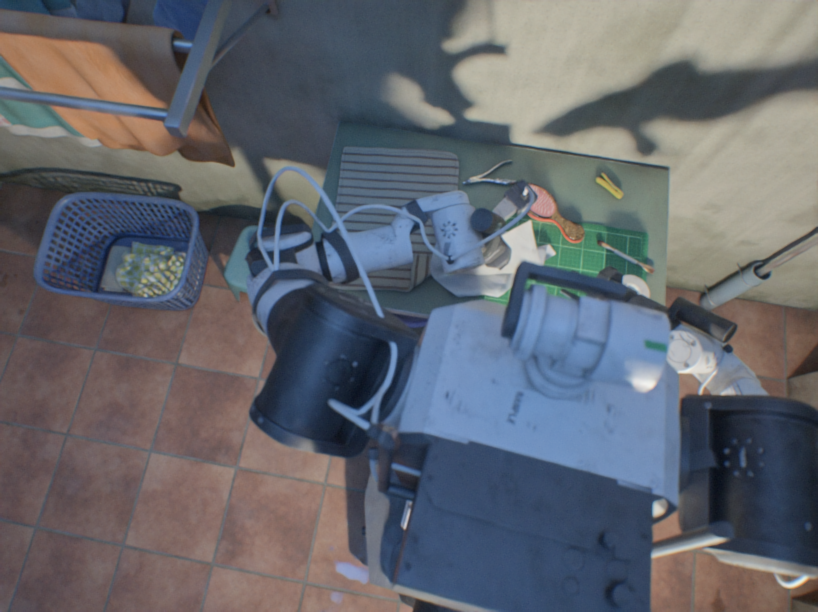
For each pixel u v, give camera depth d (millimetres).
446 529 431
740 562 464
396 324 530
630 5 873
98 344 1889
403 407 519
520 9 919
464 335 519
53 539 1704
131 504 1734
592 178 1253
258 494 1740
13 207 2044
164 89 885
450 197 815
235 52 1148
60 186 2026
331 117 1314
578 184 1248
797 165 1177
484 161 1267
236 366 1862
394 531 1548
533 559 423
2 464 1771
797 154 1143
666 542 467
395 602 1647
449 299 1170
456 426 473
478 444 466
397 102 1216
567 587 413
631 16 893
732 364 835
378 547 1536
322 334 498
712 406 516
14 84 1190
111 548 1695
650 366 401
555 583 415
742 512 470
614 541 421
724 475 497
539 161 1266
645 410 490
